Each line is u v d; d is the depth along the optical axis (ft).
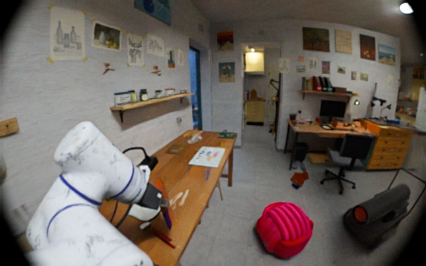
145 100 3.277
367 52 5.829
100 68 2.418
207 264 3.073
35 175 1.276
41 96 1.385
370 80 6.285
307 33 6.923
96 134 0.689
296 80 8.052
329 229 3.503
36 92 1.297
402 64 8.635
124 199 0.852
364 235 2.375
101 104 2.565
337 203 4.496
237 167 8.136
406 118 8.035
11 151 0.947
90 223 0.415
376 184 4.737
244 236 3.948
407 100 8.393
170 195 2.596
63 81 1.721
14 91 0.961
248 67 15.150
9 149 0.919
